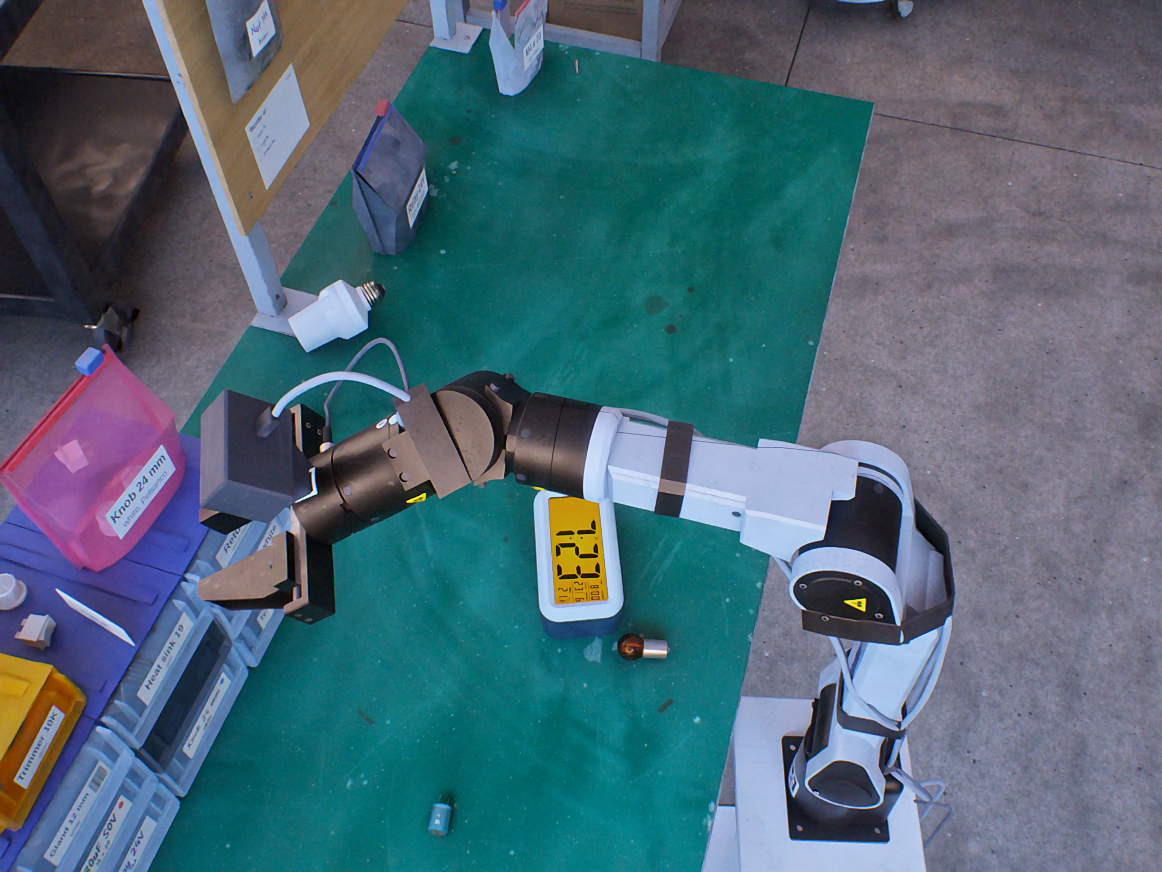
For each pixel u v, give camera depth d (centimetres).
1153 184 242.4
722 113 136.9
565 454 62.7
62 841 70.6
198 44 91.0
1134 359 212.2
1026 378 209.5
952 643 176.5
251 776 87.0
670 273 120.4
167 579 80.1
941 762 164.9
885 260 228.6
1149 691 171.6
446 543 99.7
